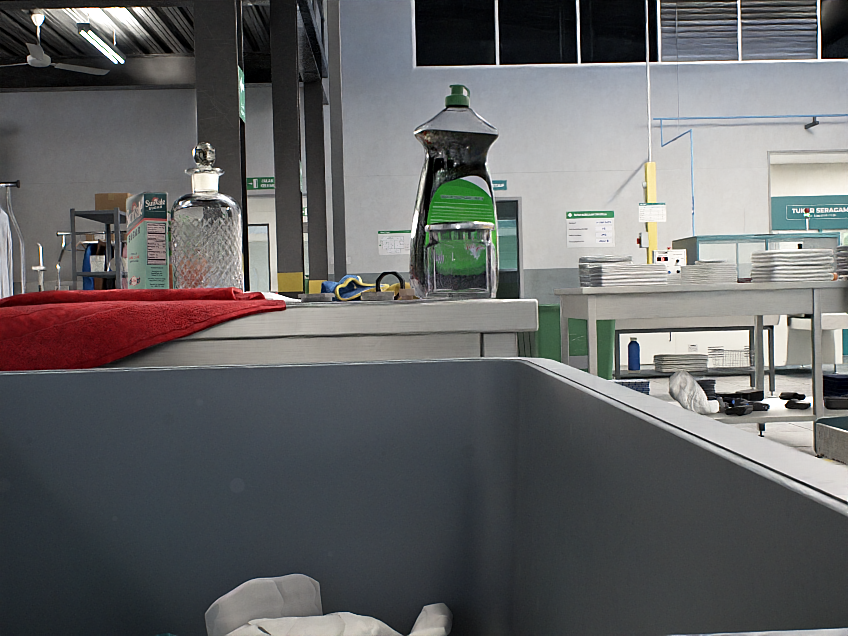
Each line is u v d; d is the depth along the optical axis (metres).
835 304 5.222
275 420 1.034
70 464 1.025
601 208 12.799
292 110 8.144
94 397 1.029
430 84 12.697
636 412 0.548
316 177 11.343
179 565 1.024
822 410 5.219
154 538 1.024
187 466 1.029
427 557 1.033
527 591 0.908
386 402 1.039
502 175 12.748
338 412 1.037
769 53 12.942
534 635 0.858
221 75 4.854
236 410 1.033
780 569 0.336
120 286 8.644
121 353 1.086
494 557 1.026
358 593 1.028
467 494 1.037
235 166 4.863
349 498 1.033
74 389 1.029
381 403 1.038
